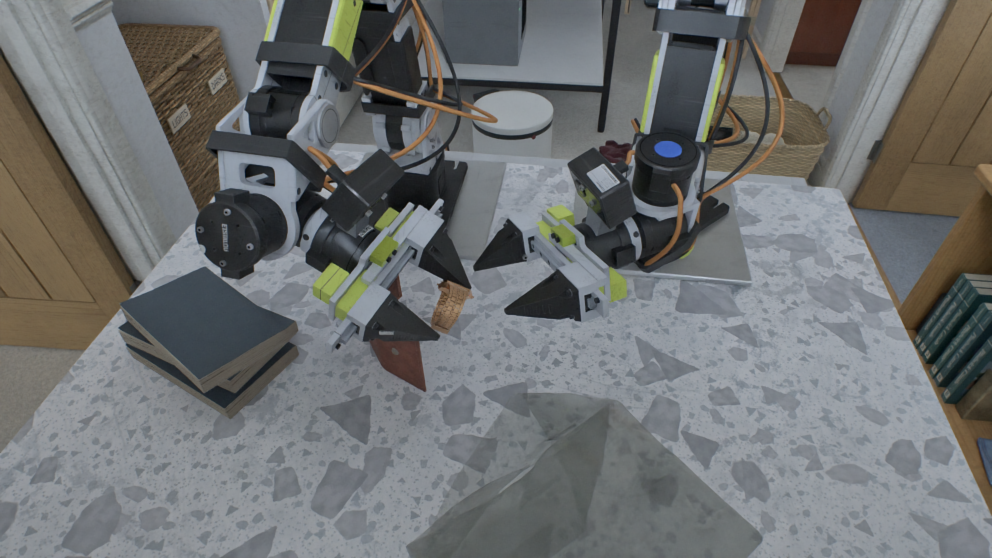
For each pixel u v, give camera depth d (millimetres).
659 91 643
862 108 1981
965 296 1032
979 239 1030
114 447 647
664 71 632
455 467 630
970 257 1059
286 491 611
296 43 558
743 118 2388
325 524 585
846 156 2101
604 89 2473
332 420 672
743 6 581
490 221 923
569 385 707
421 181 890
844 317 787
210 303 720
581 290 542
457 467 630
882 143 2032
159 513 593
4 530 580
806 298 813
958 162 2017
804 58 3102
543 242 637
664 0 596
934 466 629
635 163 592
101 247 1413
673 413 679
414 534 578
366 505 600
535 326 776
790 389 702
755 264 863
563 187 1005
